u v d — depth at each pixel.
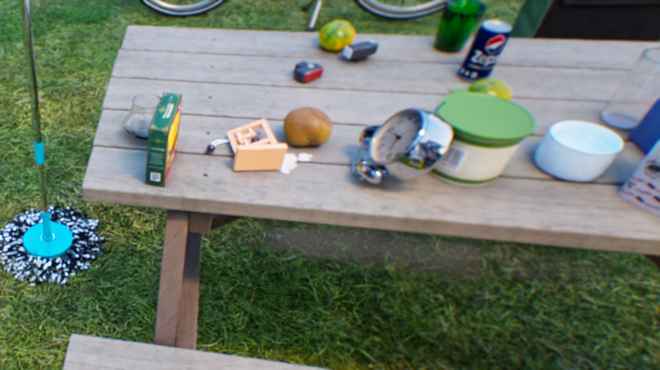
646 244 1.019
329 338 1.720
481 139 1.039
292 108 1.327
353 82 1.397
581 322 1.786
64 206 2.233
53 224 2.117
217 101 1.360
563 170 1.105
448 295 1.870
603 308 1.821
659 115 1.136
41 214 1.983
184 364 1.202
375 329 1.784
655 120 1.143
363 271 1.951
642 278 1.900
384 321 1.804
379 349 1.733
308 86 1.395
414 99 1.334
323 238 2.064
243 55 1.521
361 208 1.083
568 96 1.319
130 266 1.987
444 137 1.025
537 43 1.492
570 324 1.778
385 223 1.083
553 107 1.290
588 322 1.786
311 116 1.176
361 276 1.935
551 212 1.060
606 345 1.724
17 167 2.402
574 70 1.394
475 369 1.675
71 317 1.848
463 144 1.065
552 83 1.359
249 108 1.334
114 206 2.223
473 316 1.803
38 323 1.830
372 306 1.846
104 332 1.803
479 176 1.095
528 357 1.685
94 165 1.203
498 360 1.699
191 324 1.324
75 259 2.000
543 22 1.646
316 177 1.151
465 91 1.141
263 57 1.501
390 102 1.329
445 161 1.105
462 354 1.716
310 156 1.199
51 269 1.975
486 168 1.081
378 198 1.101
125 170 1.187
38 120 1.724
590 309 1.819
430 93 1.356
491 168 1.082
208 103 1.355
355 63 1.460
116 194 1.151
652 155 1.025
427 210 1.073
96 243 2.070
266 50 1.527
